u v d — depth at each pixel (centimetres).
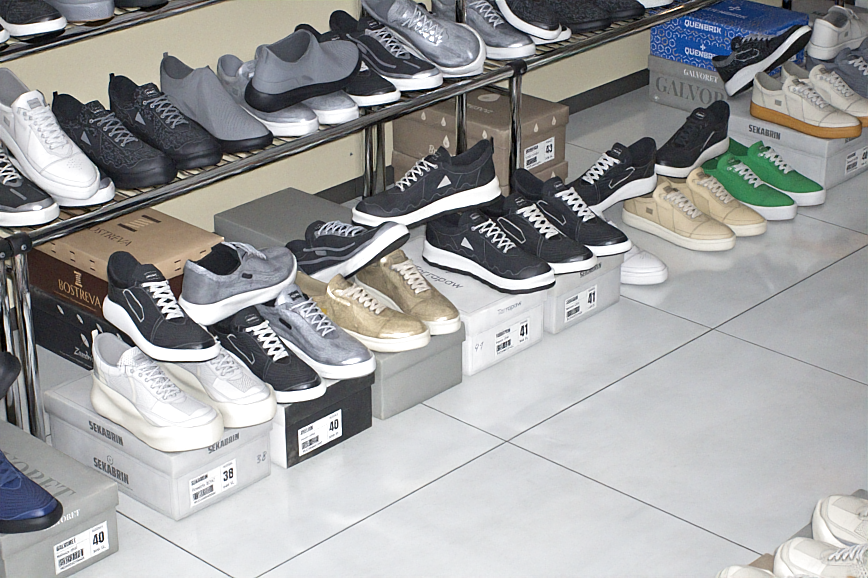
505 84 454.6
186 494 305.1
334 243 339.8
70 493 289.7
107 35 363.3
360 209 352.2
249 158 336.5
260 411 304.7
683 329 368.1
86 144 333.5
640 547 297.9
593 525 303.8
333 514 307.4
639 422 334.5
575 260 359.0
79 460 319.9
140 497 310.3
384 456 324.3
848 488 313.6
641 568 292.5
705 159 422.9
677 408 339.1
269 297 327.6
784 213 414.7
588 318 372.9
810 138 428.8
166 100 341.0
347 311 333.7
